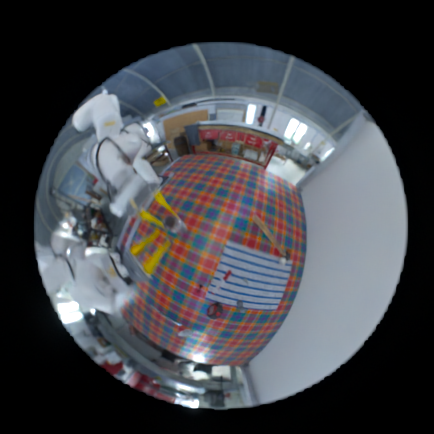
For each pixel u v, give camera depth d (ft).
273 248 1.118
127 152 0.232
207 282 0.958
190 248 1.108
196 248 1.111
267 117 3.937
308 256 0.979
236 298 0.867
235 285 0.936
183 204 1.344
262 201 1.397
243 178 1.590
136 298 0.710
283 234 1.194
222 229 1.209
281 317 0.672
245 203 1.367
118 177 0.237
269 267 1.011
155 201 1.378
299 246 1.117
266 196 1.444
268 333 0.551
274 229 1.221
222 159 1.864
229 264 1.036
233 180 1.554
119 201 0.248
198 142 4.086
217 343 0.515
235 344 0.496
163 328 0.555
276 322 0.641
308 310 0.409
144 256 1.019
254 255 1.076
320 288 0.462
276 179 1.668
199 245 1.126
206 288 0.927
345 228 0.363
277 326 0.596
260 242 1.151
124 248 1.020
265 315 0.734
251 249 1.104
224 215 1.283
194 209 1.312
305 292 0.672
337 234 0.495
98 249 2.763
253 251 1.094
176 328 0.605
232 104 2.323
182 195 1.411
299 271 0.962
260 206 1.358
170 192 1.445
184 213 1.286
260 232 1.202
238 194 1.429
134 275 0.373
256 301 0.836
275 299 0.821
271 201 1.408
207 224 1.230
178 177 1.599
